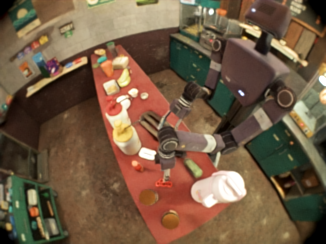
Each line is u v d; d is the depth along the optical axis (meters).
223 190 0.333
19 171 1.049
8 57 0.830
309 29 0.475
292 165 0.898
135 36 1.917
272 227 0.912
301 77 0.872
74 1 0.950
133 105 1.037
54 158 1.673
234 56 0.462
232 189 0.327
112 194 1.414
